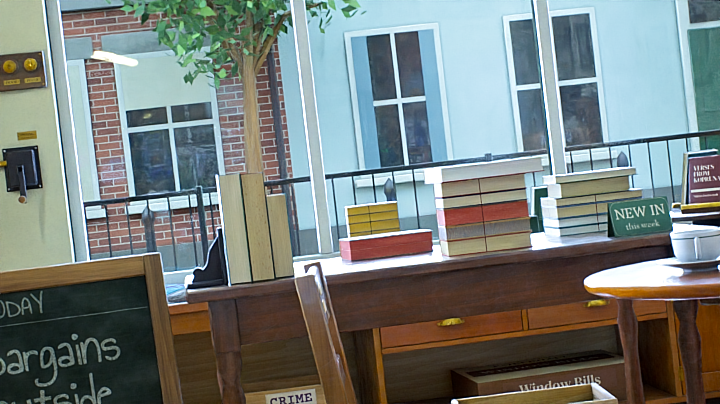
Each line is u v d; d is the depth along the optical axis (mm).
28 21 5436
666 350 5095
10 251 5434
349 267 3463
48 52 5458
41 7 5442
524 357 5656
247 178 3330
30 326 3454
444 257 3432
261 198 3333
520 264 3413
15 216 5435
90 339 3478
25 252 5440
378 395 4967
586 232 3746
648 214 3475
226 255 3351
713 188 5328
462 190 3445
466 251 3446
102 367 3469
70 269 3501
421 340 4935
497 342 5643
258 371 5535
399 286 3379
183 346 5501
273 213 3364
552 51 5787
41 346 3449
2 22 5425
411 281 3382
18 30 5432
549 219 3843
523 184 3457
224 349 3307
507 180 3454
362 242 3700
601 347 5692
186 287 3461
